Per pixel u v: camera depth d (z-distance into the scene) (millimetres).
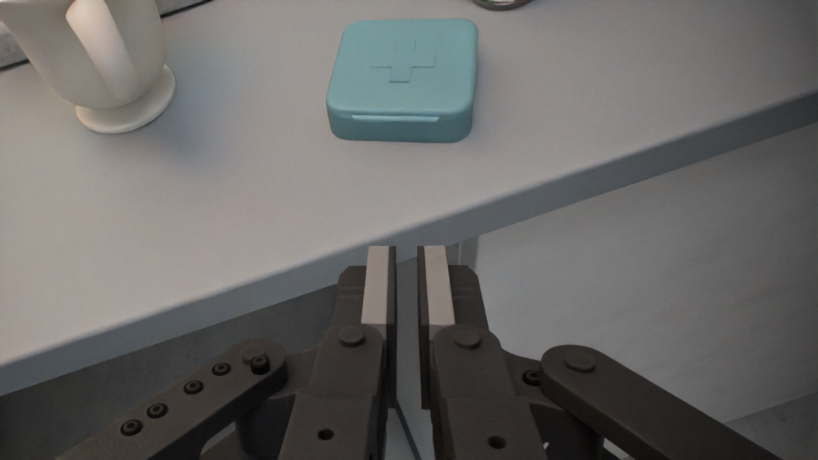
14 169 386
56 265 334
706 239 436
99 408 1274
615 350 565
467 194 312
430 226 311
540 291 430
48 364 315
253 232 323
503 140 328
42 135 400
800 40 331
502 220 325
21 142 400
